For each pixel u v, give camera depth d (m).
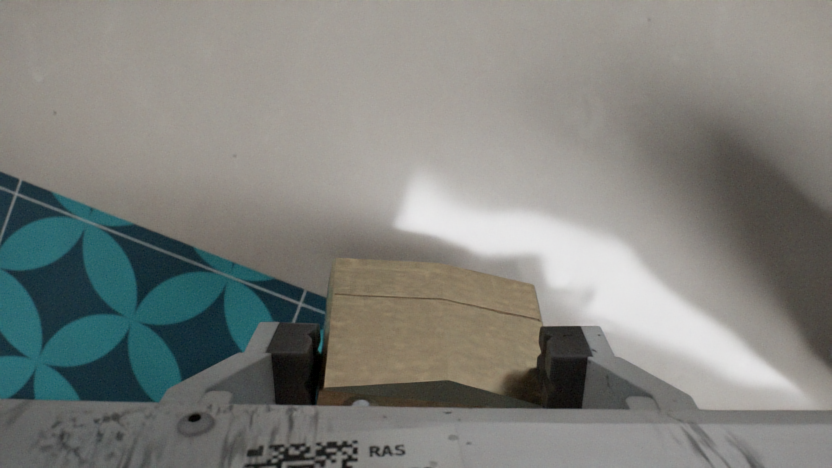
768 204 0.299
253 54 0.289
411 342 0.164
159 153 0.291
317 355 0.167
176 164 0.292
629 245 0.299
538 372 0.166
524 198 0.296
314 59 0.290
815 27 0.295
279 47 0.290
